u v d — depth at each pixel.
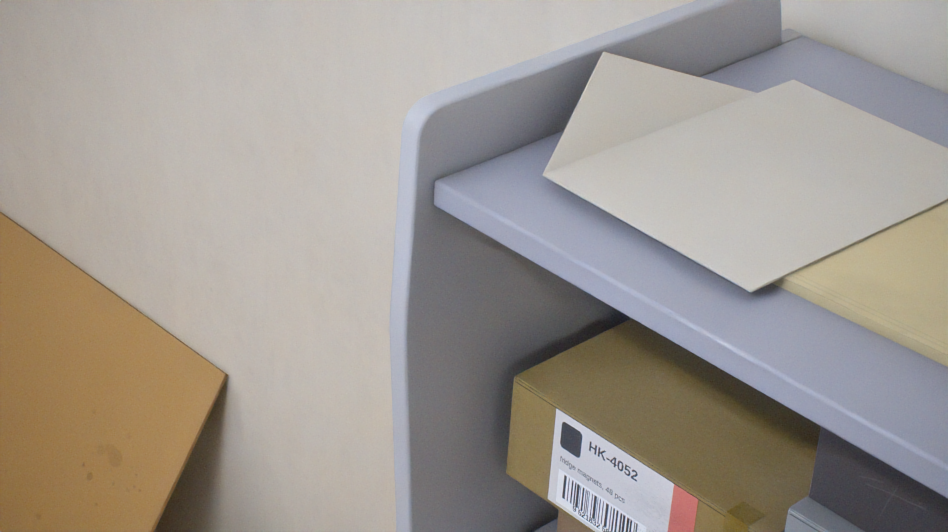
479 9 1.797
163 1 2.209
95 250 2.537
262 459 2.386
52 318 2.591
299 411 2.282
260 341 2.297
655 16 1.357
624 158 1.257
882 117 1.358
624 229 1.191
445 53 1.856
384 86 1.947
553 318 1.402
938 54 1.427
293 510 2.369
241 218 2.238
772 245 1.165
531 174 1.249
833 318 1.111
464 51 1.834
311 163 2.091
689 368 1.373
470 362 1.350
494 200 1.215
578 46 1.303
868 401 1.037
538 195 1.224
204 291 2.358
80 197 2.519
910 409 1.033
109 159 2.428
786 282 1.135
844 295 1.121
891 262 1.160
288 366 2.267
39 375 2.584
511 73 1.257
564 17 1.714
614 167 1.245
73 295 2.575
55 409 2.552
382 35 1.922
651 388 1.347
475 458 1.405
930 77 1.438
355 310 2.121
